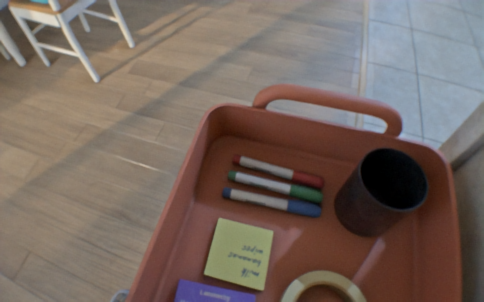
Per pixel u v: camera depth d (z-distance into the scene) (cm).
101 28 189.4
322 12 184.5
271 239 37.0
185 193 38.2
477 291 25.8
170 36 178.5
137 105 146.4
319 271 32.9
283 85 37.2
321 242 37.1
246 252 36.2
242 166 44.4
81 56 144.6
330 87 145.3
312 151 44.0
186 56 166.2
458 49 158.7
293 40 168.8
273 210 40.1
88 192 119.7
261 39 171.0
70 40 136.9
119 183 121.3
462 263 30.5
